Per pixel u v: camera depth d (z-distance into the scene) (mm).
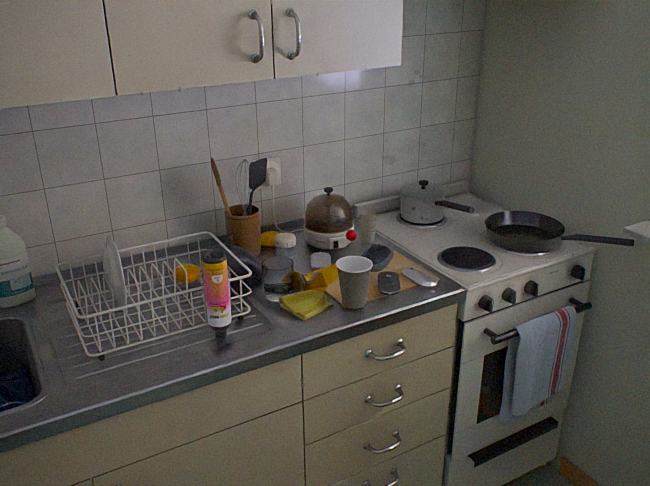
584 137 1910
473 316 1748
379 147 2126
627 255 1867
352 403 1656
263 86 1842
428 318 1684
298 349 1468
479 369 1837
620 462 2056
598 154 1880
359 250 1904
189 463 1458
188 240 1899
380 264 1758
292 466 1629
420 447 1867
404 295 1654
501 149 2218
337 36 1568
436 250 1906
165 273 1780
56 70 1284
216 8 1398
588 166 1919
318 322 1537
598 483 2155
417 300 1627
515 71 2088
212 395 1421
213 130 1815
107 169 1705
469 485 2043
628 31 1715
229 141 1851
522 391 1834
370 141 2099
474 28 2145
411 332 1671
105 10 1290
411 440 1834
